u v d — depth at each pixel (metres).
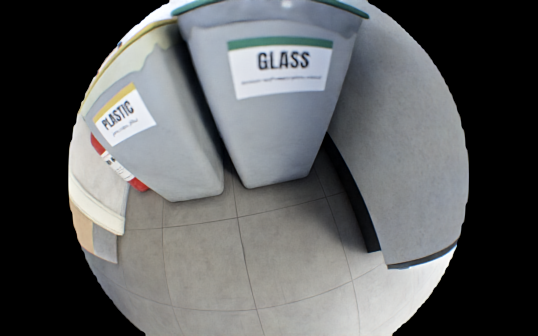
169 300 0.338
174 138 0.281
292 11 0.113
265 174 0.501
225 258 0.444
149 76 0.148
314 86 0.248
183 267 0.419
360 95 0.326
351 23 0.119
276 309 0.349
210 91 0.221
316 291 0.374
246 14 0.112
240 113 0.276
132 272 0.368
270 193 0.561
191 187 0.472
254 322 0.323
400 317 0.186
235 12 0.105
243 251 0.457
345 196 0.540
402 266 0.230
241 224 0.505
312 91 0.259
